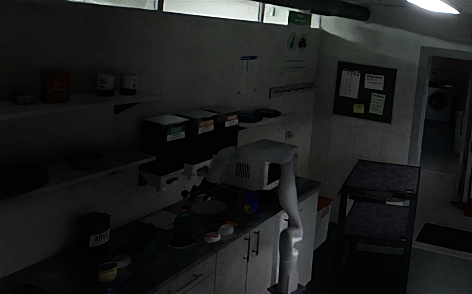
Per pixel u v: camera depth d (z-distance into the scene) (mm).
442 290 3448
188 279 1979
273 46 3450
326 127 4255
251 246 2493
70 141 1858
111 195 2097
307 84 4064
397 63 4090
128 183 2195
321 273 3468
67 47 1801
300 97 3993
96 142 1988
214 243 2155
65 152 1839
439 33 4000
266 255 2671
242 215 2525
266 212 2617
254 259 2537
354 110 4174
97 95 1882
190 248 2070
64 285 1636
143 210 2309
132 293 1662
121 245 1992
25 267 1703
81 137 1909
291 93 3787
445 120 10010
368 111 4143
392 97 4089
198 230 2262
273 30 3422
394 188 2992
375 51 4139
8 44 1567
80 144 1907
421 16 4038
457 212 5174
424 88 4045
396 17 4093
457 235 4519
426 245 4218
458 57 3954
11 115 1424
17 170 1614
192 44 2561
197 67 2626
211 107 2724
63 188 1843
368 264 3387
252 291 2545
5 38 1555
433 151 7973
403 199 2900
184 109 2553
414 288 3429
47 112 1548
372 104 4130
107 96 1897
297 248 3010
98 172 1789
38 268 1711
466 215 5079
